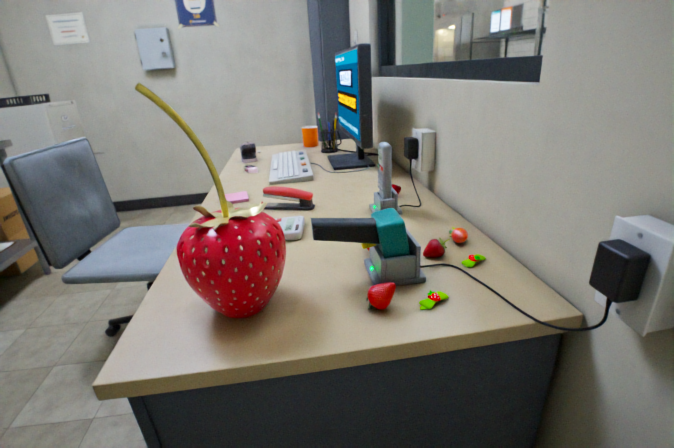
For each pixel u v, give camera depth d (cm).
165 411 48.6
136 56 287.7
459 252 70.8
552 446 61.6
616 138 43.5
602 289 39.0
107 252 142.9
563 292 55.8
